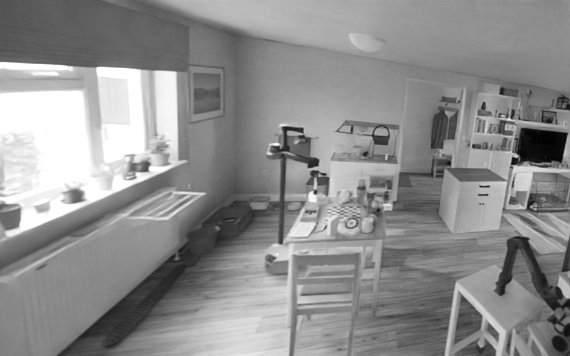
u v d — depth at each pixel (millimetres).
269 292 2363
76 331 1650
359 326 2164
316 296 1838
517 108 4725
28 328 1409
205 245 2701
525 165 4885
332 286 1919
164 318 1998
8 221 1397
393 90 4234
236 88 3589
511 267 1645
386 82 4177
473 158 4587
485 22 1244
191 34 2665
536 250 3663
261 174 3886
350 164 3851
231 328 1997
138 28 1968
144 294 2169
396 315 2318
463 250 3430
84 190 1815
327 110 3992
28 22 1344
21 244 1461
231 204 3719
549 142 5153
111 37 1773
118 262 1905
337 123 4072
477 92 4452
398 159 4466
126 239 1949
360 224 2282
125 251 1957
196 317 2042
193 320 2015
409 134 6062
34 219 1521
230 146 3614
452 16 1225
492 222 4038
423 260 3113
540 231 4227
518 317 1534
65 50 1520
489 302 1615
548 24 1136
